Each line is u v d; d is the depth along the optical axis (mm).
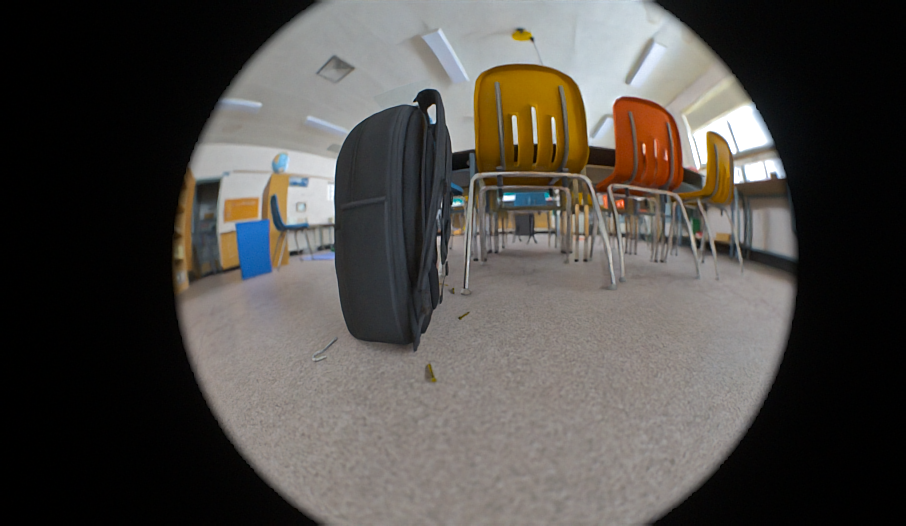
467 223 565
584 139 481
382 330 220
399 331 230
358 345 243
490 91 429
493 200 1360
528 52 1286
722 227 961
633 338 224
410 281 262
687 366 112
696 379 82
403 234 238
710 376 67
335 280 674
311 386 122
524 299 460
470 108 2897
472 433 117
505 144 517
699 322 182
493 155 559
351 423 98
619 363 180
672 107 1146
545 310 386
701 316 196
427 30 784
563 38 862
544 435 107
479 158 579
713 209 1105
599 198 6359
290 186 2516
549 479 59
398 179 209
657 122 362
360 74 1221
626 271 666
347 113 2058
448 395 167
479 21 726
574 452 80
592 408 125
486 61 1542
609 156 838
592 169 882
